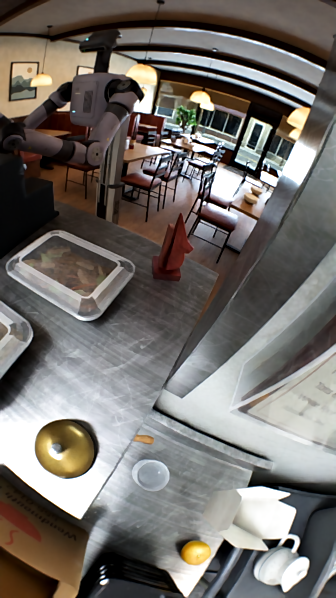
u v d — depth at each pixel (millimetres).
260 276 140
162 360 354
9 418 237
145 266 495
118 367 331
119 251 512
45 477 200
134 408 294
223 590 180
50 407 266
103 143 634
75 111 727
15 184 361
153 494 357
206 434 435
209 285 498
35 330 338
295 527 300
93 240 521
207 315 289
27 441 225
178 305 439
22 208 418
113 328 375
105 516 303
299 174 100
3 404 247
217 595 170
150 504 339
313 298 132
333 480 365
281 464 396
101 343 351
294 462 355
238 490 249
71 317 370
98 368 323
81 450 206
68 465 189
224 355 214
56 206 602
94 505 316
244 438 359
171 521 315
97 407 283
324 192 86
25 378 282
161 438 449
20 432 230
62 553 150
